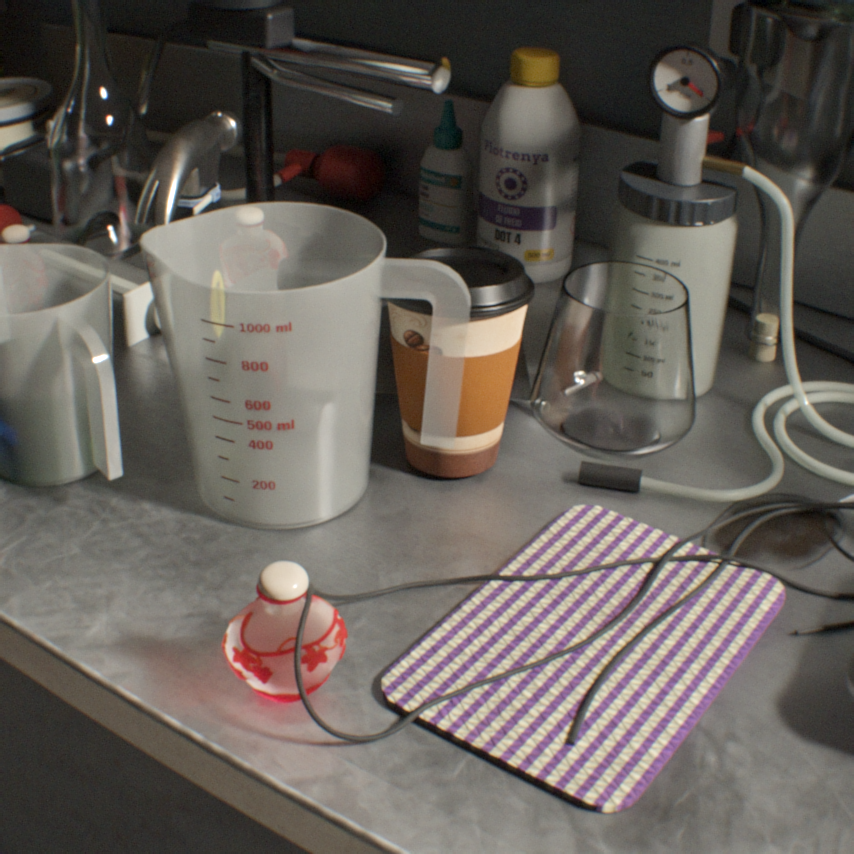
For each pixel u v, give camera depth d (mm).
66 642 568
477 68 1017
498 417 683
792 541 651
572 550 635
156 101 1208
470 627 581
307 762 509
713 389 794
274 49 882
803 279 900
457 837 476
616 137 939
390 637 581
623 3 915
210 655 565
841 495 691
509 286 641
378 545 643
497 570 627
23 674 640
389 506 674
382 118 1059
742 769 509
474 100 999
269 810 508
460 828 480
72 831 705
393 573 623
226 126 723
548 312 883
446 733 523
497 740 517
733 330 868
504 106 869
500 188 892
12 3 1318
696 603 599
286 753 513
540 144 867
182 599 600
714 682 550
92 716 567
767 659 570
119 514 659
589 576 617
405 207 1052
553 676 553
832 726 530
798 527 663
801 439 743
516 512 672
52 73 1282
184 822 606
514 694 542
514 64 864
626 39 928
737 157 897
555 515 670
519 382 766
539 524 662
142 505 667
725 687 554
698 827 481
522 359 777
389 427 744
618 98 955
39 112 1059
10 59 1361
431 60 819
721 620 588
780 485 699
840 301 889
